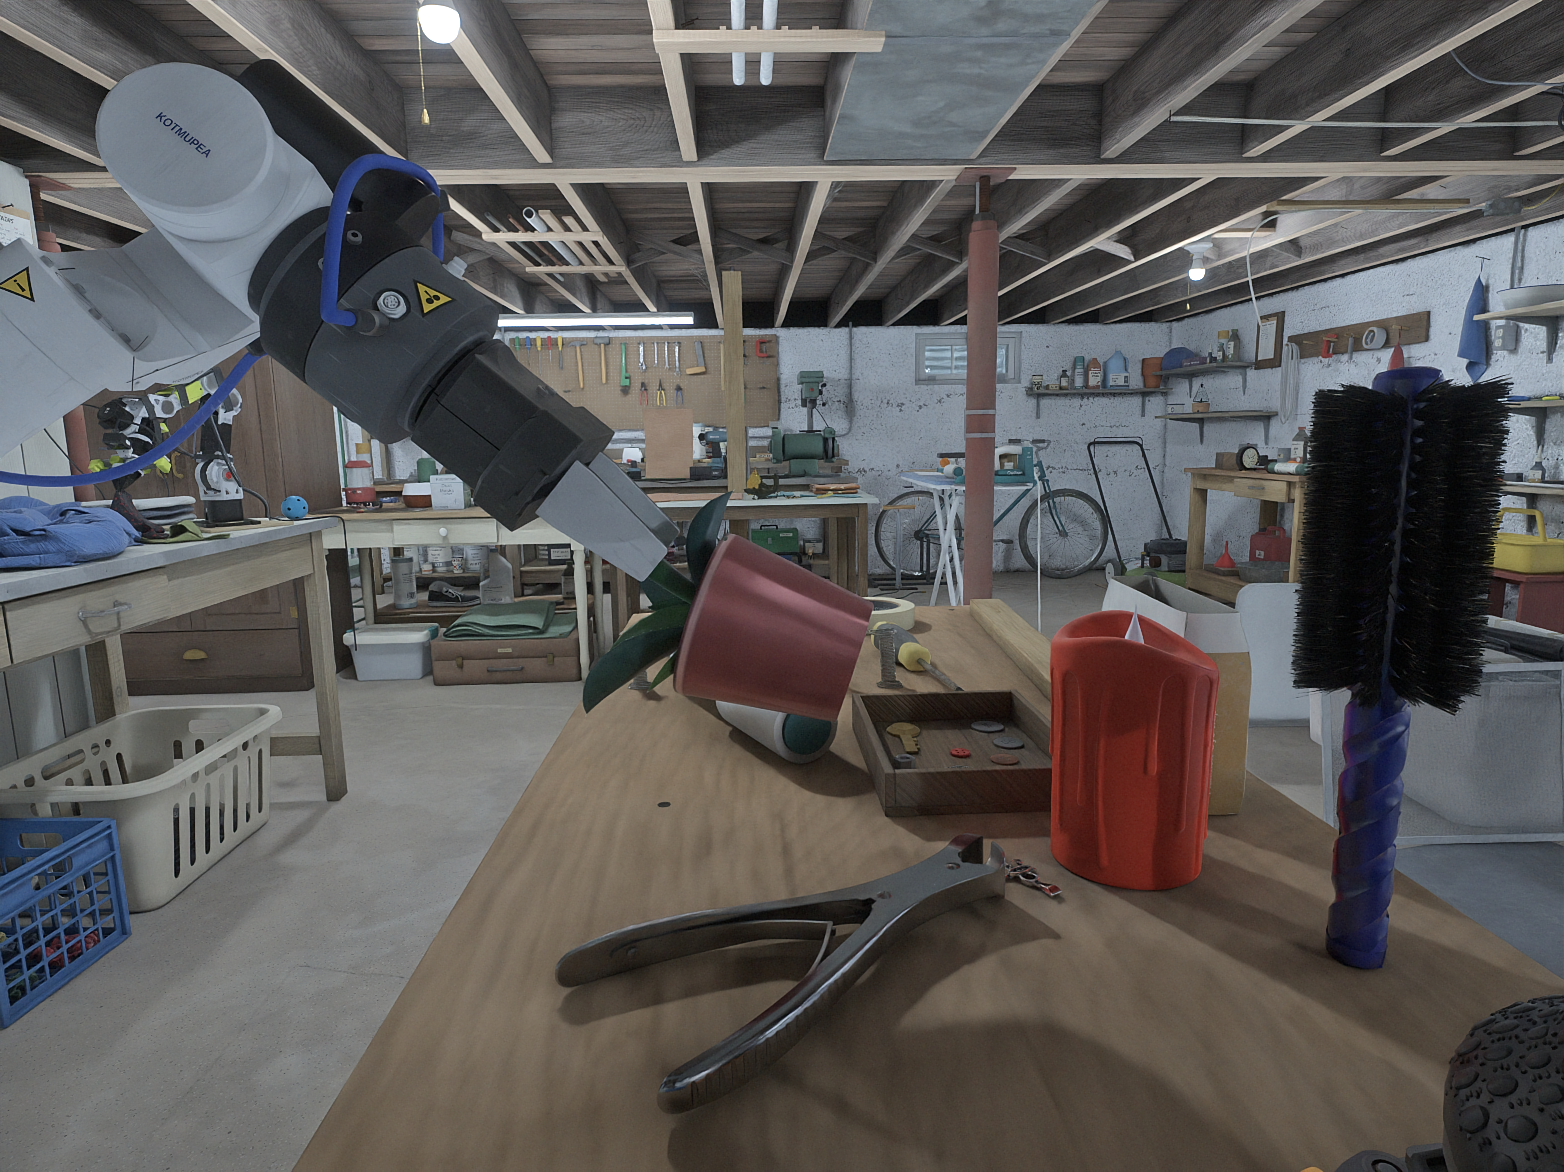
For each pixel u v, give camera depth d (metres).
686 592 0.450
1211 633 0.528
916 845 0.512
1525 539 3.576
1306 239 4.326
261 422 3.814
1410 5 1.985
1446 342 4.152
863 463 6.873
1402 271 4.411
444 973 0.397
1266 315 5.520
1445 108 2.422
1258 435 5.678
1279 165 2.682
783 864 0.492
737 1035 0.322
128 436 2.159
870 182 3.591
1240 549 5.918
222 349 0.465
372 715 3.655
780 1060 0.338
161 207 0.372
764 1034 0.326
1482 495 0.345
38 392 0.396
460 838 2.511
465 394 0.412
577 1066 0.337
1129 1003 0.368
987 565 2.860
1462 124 2.282
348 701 3.859
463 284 0.435
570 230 4.326
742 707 0.670
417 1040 0.353
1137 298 6.185
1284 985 0.378
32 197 2.608
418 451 6.733
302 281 0.400
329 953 1.957
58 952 1.852
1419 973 0.384
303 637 4.005
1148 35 2.294
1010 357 6.838
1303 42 2.353
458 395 0.412
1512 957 0.394
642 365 6.613
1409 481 0.352
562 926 0.434
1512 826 2.340
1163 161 2.654
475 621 4.099
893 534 6.966
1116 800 0.452
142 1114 1.496
